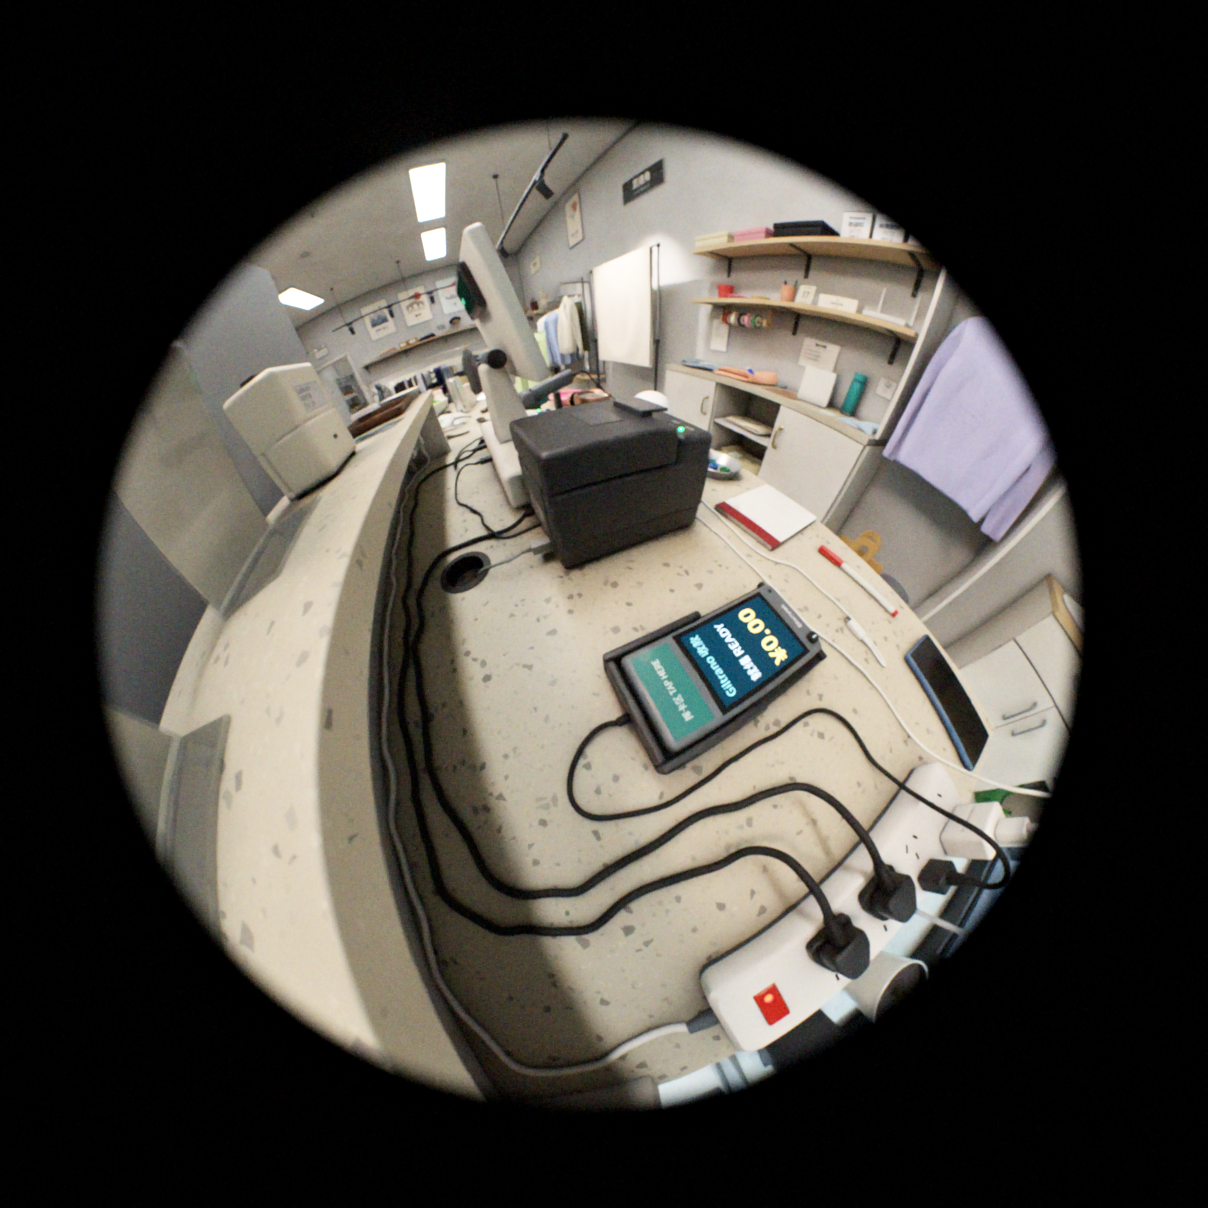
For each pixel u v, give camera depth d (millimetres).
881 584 248
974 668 437
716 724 158
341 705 59
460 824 158
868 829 117
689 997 76
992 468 261
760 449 1422
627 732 197
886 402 611
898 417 547
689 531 321
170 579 80
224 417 123
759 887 117
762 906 109
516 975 94
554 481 200
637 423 207
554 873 141
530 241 1989
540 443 194
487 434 448
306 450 134
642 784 174
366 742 63
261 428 99
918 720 152
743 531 316
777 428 977
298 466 138
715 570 281
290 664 58
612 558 303
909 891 53
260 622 72
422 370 3622
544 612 269
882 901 60
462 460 539
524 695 221
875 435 616
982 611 499
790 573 270
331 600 72
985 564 366
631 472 228
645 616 256
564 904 128
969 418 265
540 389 534
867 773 143
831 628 225
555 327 2331
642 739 174
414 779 177
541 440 198
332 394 3240
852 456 712
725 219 543
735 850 137
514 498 355
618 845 151
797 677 188
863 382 629
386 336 2797
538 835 158
